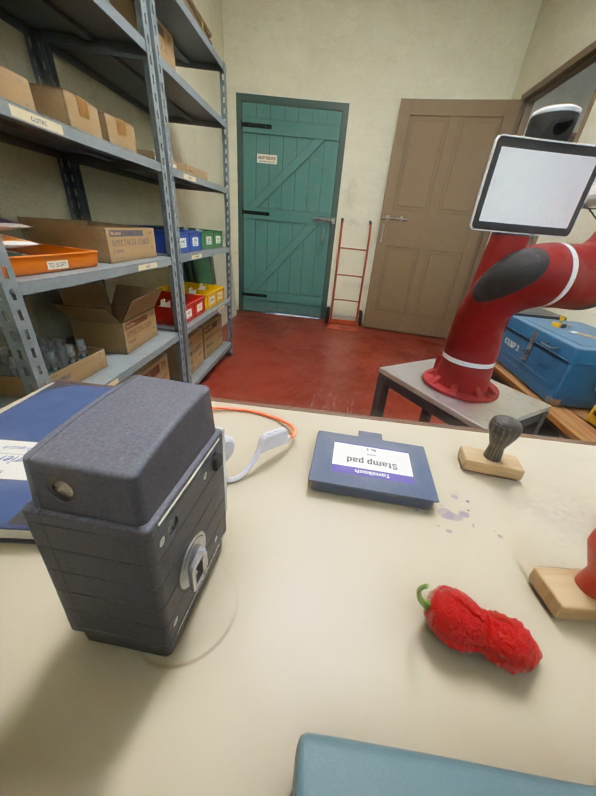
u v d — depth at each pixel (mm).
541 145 654
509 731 170
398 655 192
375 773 131
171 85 1574
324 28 2927
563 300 707
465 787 131
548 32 2618
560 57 2419
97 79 1567
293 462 339
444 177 3124
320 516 279
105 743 154
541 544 274
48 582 213
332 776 129
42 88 969
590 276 675
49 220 1271
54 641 186
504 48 2904
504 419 326
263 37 2983
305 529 265
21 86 883
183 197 2530
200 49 1803
